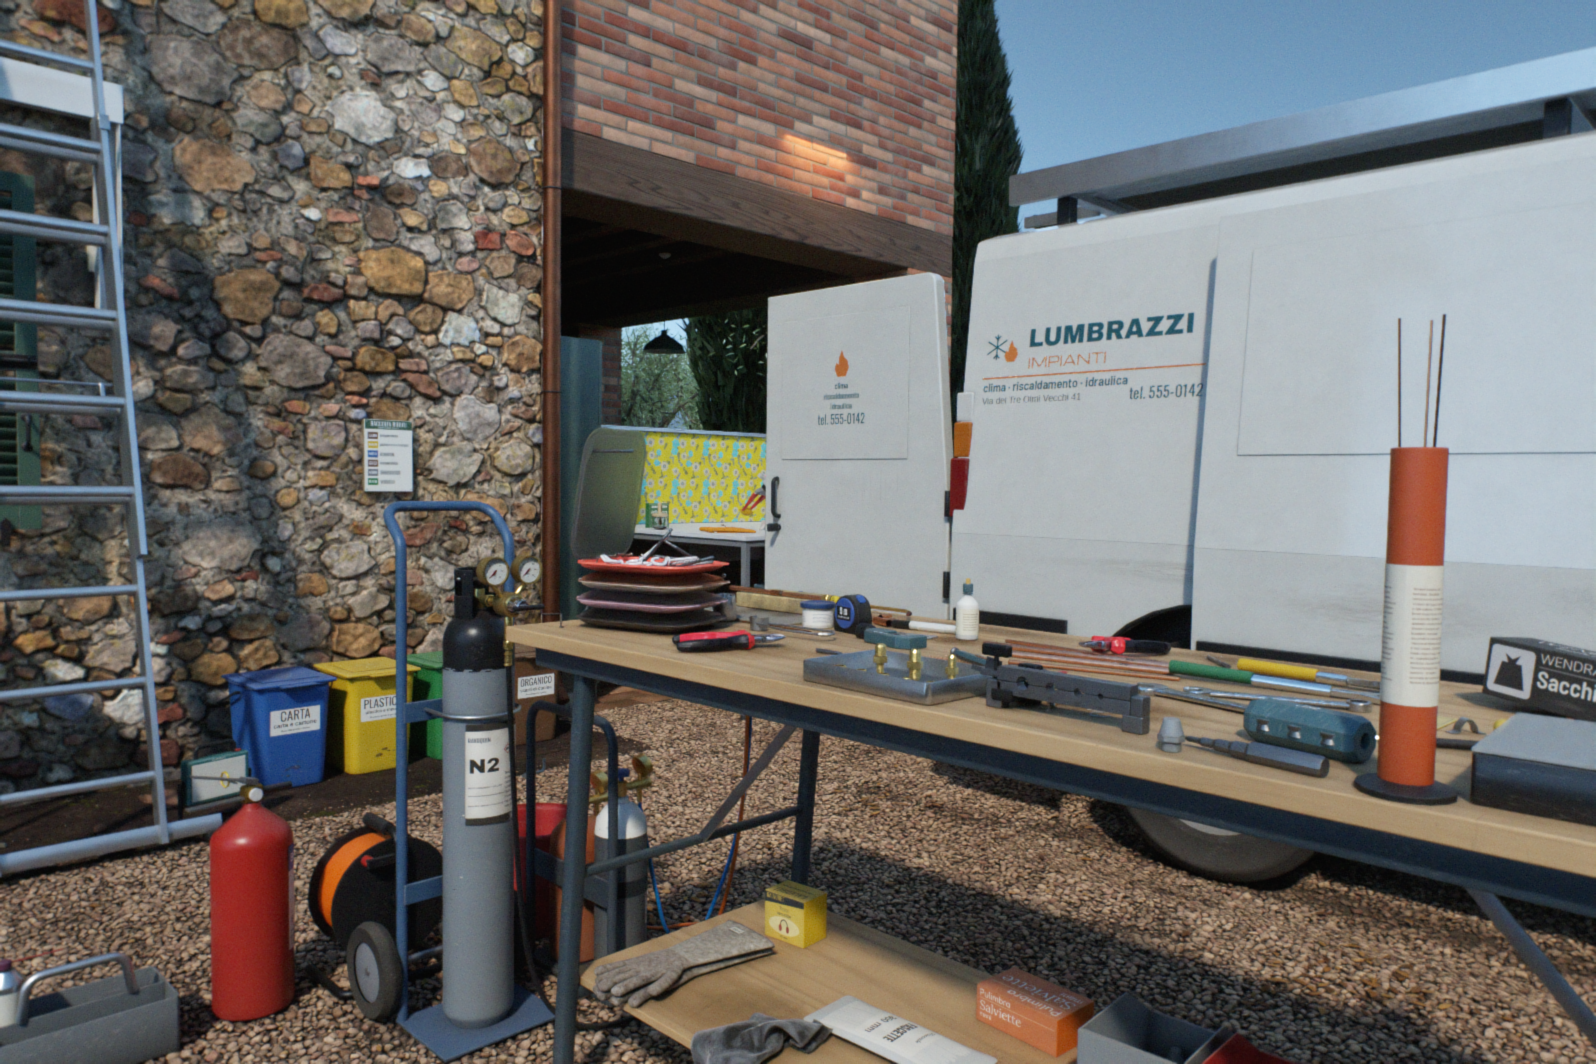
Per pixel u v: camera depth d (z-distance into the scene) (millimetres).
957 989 1902
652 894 2917
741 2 5663
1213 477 2918
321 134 4201
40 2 3541
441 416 4601
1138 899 2926
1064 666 1550
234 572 4052
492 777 2141
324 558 4279
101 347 3716
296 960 2494
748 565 5032
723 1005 1832
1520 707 1329
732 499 6654
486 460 4770
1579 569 2338
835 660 1482
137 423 3796
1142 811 3206
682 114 5420
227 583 4037
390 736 4106
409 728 4168
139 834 3139
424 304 4534
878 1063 1656
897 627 1967
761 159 5816
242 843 2191
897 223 6628
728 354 15075
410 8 4441
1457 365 2527
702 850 3271
